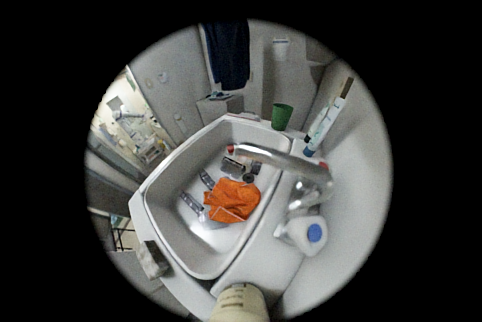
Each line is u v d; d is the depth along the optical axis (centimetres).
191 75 75.7
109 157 45.4
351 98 7.9
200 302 5.7
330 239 6.7
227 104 89.7
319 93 43.8
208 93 115.7
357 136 7.3
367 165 5.0
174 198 29.7
